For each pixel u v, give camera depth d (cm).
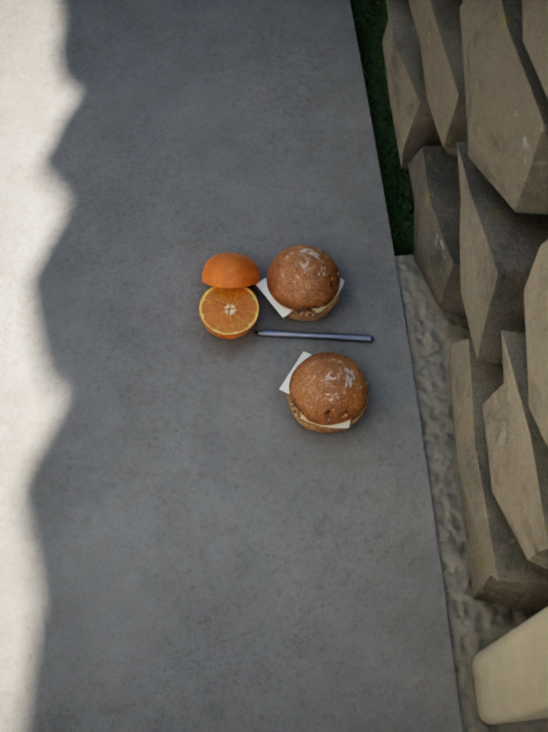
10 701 90.4
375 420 104.5
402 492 100.6
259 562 97.2
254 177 119.8
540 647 68.4
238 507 99.9
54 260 114.3
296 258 106.9
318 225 116.4
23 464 102.1
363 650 92.9
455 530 99.0
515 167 75.8
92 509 99.8
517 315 84.2
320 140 122.6
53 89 127.3
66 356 108.2
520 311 83.9
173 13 134.1
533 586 87.9
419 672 91.8
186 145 122.3
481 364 94.0
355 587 95.9
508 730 89.3
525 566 85.8
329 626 94.1
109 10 134.6
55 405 105.4
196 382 106.7
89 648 93.0
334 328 109.8
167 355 108.2
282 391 106.1
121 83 127.6
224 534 98.6
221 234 115.8
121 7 134.9
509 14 72.1
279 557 97.4
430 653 92.7
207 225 116.4
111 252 114.7
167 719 89.8
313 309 108.3
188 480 101.3
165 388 106.3
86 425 104.3
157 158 121.4
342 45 130.8
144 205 117.9
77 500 100.3
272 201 118.1
